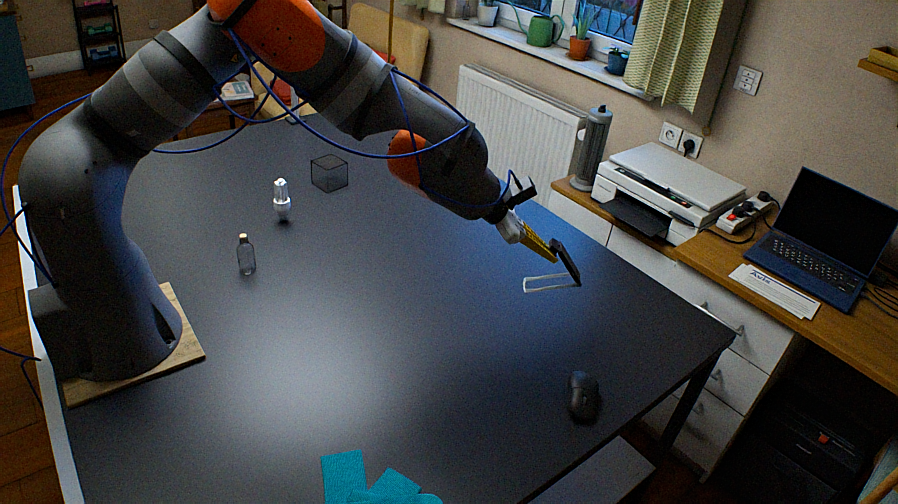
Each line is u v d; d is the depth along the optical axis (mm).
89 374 962
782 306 1358
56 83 4200
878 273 1488
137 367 987
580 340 1203
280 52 781
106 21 4471
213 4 744
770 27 1691
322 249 1393
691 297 1570
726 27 1808
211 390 998
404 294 1279
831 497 1483
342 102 858
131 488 816
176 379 1009
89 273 867
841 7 1500
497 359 1136
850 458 1410
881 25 1428
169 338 1063
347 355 1107
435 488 882
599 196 1991
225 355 1073
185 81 799
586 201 2014
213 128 3660
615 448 1578
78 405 927
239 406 976
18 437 1620
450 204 989
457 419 1002
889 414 1711
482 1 2745
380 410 1003
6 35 3201
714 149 1987
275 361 1074
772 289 1413
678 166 1948
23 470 1529
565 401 1058
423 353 1132
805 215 1585
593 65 2357
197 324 1134
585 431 1002
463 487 888
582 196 2043
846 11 1493
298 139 1908
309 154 1820
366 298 1256
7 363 1859
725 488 1733
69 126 829
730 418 1572
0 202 2716
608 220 1954
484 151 944
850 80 1548
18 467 1534
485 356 1140
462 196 972
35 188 763
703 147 2019
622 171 1902
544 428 1001
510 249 1469
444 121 894
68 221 789
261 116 3169
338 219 1513
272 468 881
